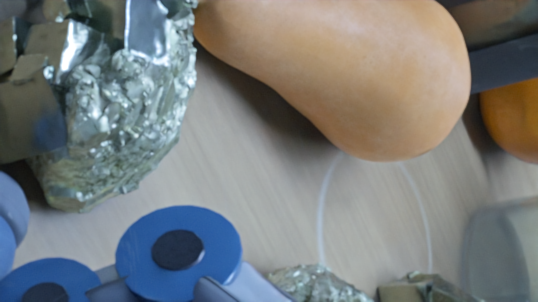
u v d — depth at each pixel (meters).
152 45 0.203
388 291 0.336
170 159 0.264
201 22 0.269
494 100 0.432
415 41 0.285
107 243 0.236
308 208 0.315
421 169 0.393
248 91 0.302
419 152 0.303
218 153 0.282
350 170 0.344
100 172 0.209
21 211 0.184
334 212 0.328
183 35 0.214
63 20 0.198
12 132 0.204
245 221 0.285
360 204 0.344
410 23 0.288
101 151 0.203
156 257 0.140
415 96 0.285
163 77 0.206
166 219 0.148
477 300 0.325
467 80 0.295
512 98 0.421
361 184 0.348
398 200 0.370
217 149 0.282
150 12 0.205
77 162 0.202
